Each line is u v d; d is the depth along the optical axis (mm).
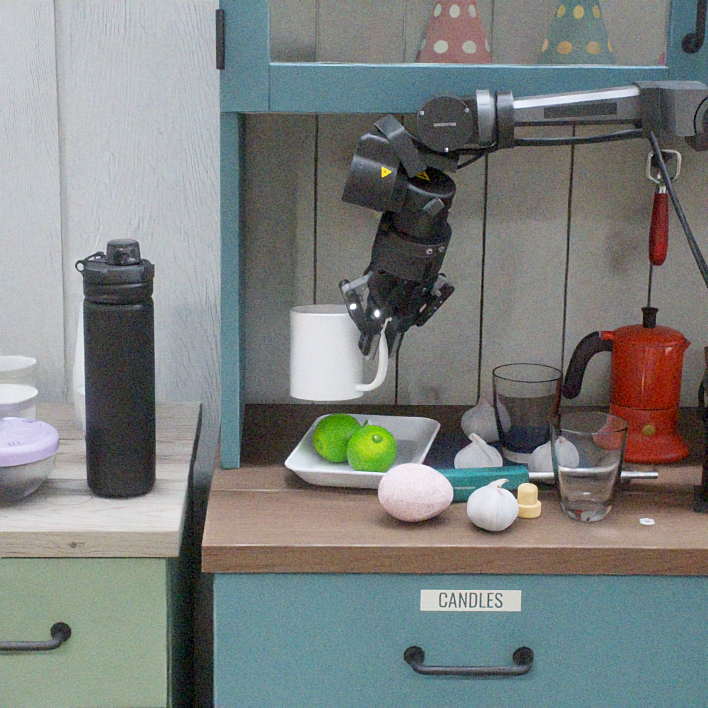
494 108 1780
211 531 1789
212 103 2159
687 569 1773
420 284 1880
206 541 1762
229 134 1883
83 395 1963
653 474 1901
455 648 1808
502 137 1781
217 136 2169
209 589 2317
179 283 2214
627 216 2178
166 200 2188
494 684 1819
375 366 2218
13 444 1832
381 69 1849
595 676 1819
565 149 2156
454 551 1762
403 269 1836
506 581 1791
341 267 2185
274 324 2201
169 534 1794
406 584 1789
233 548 1756
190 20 2134
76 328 2225
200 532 2297
